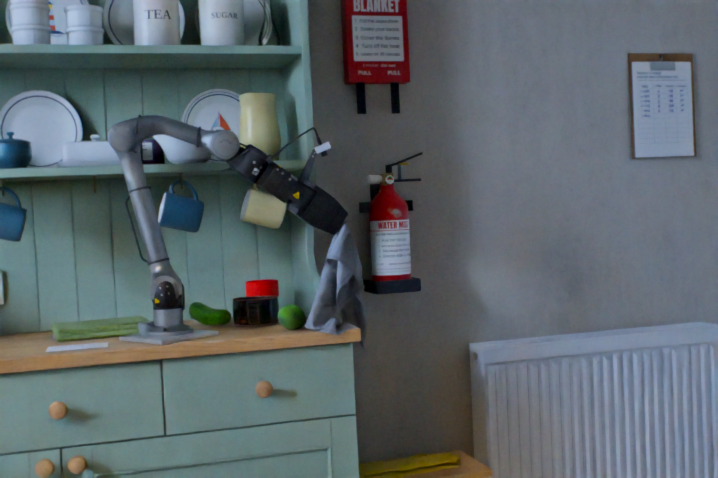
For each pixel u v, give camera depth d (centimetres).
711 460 278.3
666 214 286.4
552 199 274.9
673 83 284.6
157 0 218.5
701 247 290.3
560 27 274.5
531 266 273.4
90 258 233.7
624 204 282.0
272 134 227.9
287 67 241.9
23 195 228.8
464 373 267.9
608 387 266.5
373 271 251.1
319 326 209.3
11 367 187.8
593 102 278.2
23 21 210.7
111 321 222.1
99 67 231.8
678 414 273.5
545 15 273.0
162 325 204.9
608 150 280.0
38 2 211.8
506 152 270.3
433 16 262.8
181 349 197.6
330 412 209.0
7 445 189.3
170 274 204.9
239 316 220.9
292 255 248.6
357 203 257.5
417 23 261.5
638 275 284.0
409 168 261.7
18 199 211.1
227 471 203.3
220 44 223.2
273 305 222.1
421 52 262.0
